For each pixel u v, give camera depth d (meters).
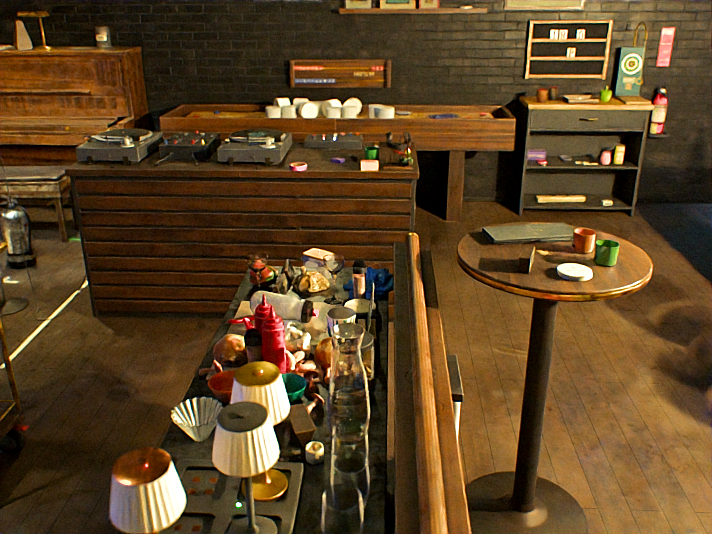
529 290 1.880
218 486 1.346
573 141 5.818
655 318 3.978
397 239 3.745
